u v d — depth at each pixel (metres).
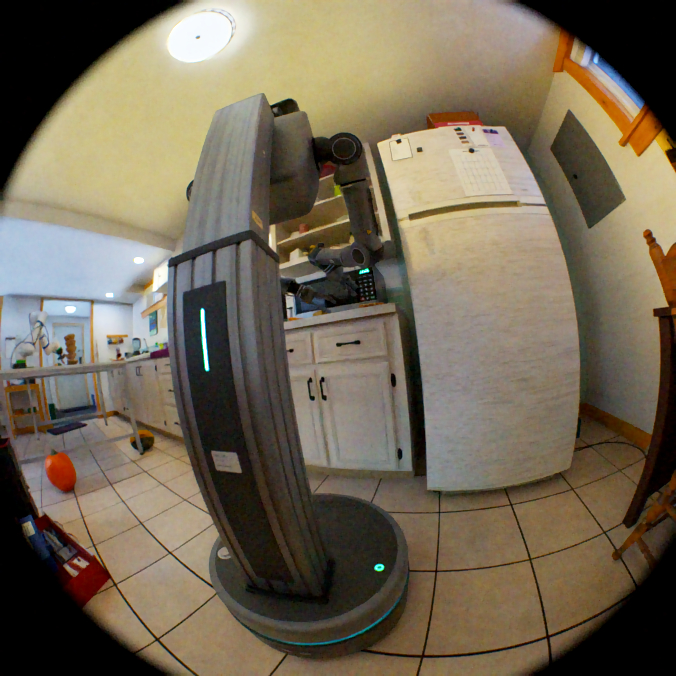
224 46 0.310
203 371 0.271
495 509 0.666
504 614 0.205
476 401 0.770
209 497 0.275
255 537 0.264
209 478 0.272
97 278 1.803
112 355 2.698
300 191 0.456
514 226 0.691
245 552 0.266
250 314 0.268
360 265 0.723
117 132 0.488
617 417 0.723
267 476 0.270
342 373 1.085
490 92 0.682
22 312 0.904
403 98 0.873
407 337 1.349
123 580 0.214
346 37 0.428
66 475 0.496
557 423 0.652
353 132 1.184
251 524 0.265
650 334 0.469
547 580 0.240
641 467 0.349
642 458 0.385
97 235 1.134
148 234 1.682
